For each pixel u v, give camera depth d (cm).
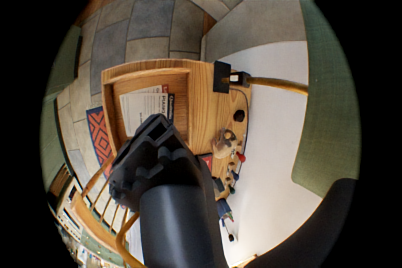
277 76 22.9
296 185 18.7
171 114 27.0
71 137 48.8
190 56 82.1
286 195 21.9
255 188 36.9
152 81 22.1
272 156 28.9
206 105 30.4
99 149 76.9
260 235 30.0
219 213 47.8
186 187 6.0
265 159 32.1
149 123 5.2
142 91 22.0
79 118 52.0
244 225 42.0
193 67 24.8
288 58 16.8
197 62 24.5
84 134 61.4
